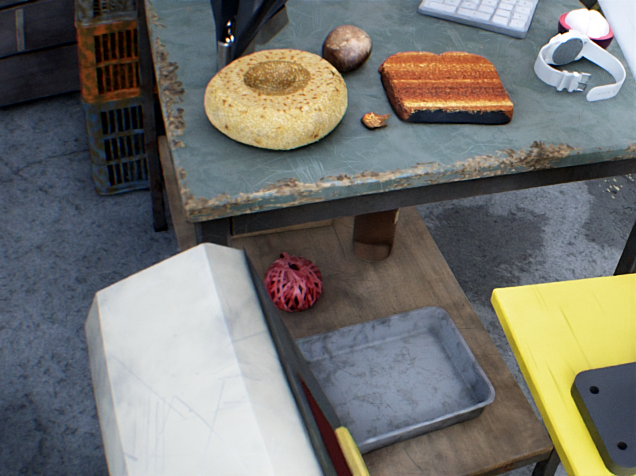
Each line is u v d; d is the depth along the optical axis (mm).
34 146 1559
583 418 450
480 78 698
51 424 1124
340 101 582
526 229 1804
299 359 306
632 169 752
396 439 1040
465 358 1153
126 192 1545
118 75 1348
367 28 740
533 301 509
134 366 227
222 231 550
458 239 1719
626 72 807
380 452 1037
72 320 1280
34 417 1119
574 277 1731
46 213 1434
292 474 210
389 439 1028
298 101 557
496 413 1137
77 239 1414
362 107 641
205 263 252
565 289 524
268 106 545
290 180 553
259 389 226
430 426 1061
